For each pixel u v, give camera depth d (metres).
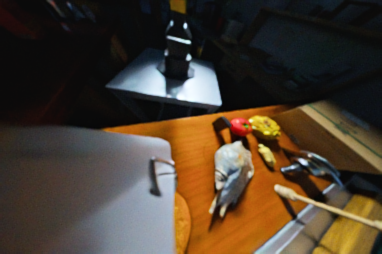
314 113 0.231
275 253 0.121
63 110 0.237
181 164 0.169
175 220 0.117
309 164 0.175
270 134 0.221
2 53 0.271
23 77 0.238
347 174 0.230
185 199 0.141
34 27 0.335
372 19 0.487
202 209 0.139
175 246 0.106
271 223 0.145
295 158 0.194
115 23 0.672
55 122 0.216
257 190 0.169
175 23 0.251
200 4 1.396
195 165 0.173
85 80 0.322
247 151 0.206
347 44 0.560
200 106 0.371
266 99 1.056
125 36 0.866
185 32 0.268
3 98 0.198
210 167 0.176
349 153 0.183
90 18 0.532
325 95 0.667
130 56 1.088
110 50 0.609
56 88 0.239
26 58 0.278
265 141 0.243
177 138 0.197
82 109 0.426
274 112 0.332
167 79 0.374
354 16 0.529
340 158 0.194
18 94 0.210
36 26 0.343
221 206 0.140
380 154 0.186
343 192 0.190
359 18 0.478
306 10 0.614
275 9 0.745
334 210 0.115
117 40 0.664
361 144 0.193
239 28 1.115
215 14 1.183
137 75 0.350
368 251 0.124
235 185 0.139
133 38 1.528
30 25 0.323
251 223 0.141
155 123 0.208
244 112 0.296
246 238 0.130
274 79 0.659
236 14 1.231
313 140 0.225
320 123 0.209
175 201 0.130
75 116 0.388
